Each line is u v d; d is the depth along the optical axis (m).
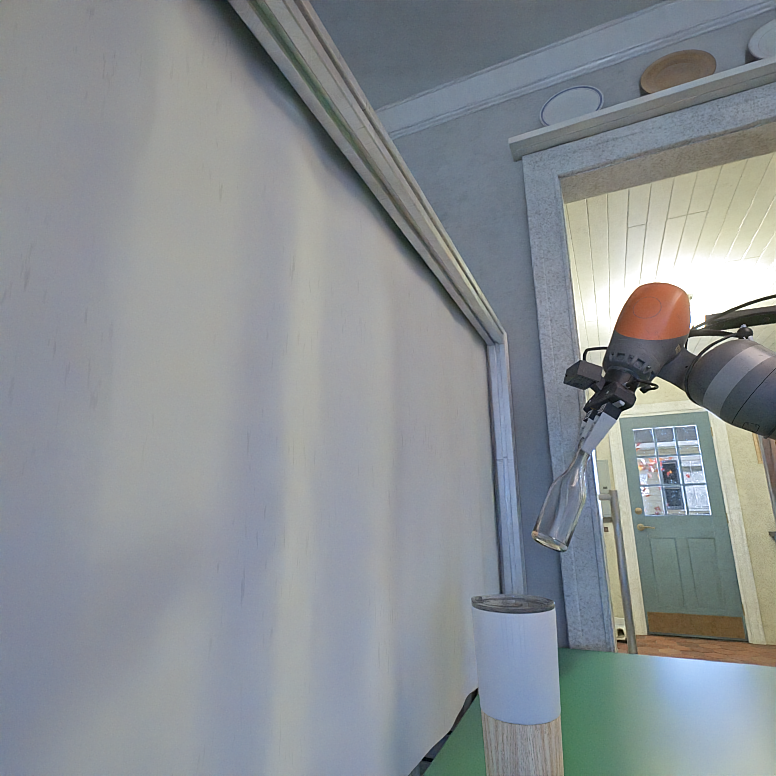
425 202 0.665
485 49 1.389
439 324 0.834
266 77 0.431
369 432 0.528
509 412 1.122
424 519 0.667
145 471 0.269
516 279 1.339
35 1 0.243
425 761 1.087
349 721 0.433
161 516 0.277
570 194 1.416
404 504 0.615
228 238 0.362
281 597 0.362
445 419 0.805
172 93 0.317
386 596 0.525
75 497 0.229
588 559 1.108
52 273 0.234
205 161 0.344
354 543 0.476
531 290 1.315
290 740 0.361
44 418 0.222
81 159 0.254
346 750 0.424
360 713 0.445
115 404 0.254
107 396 0.250
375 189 0.590
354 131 0.499
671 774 0.532
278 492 0.372
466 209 1.451
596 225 2.275
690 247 2.486
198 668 0.296
